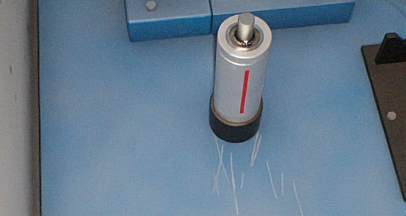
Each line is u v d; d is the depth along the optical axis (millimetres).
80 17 806
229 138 720
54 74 768
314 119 744
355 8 816
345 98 757
